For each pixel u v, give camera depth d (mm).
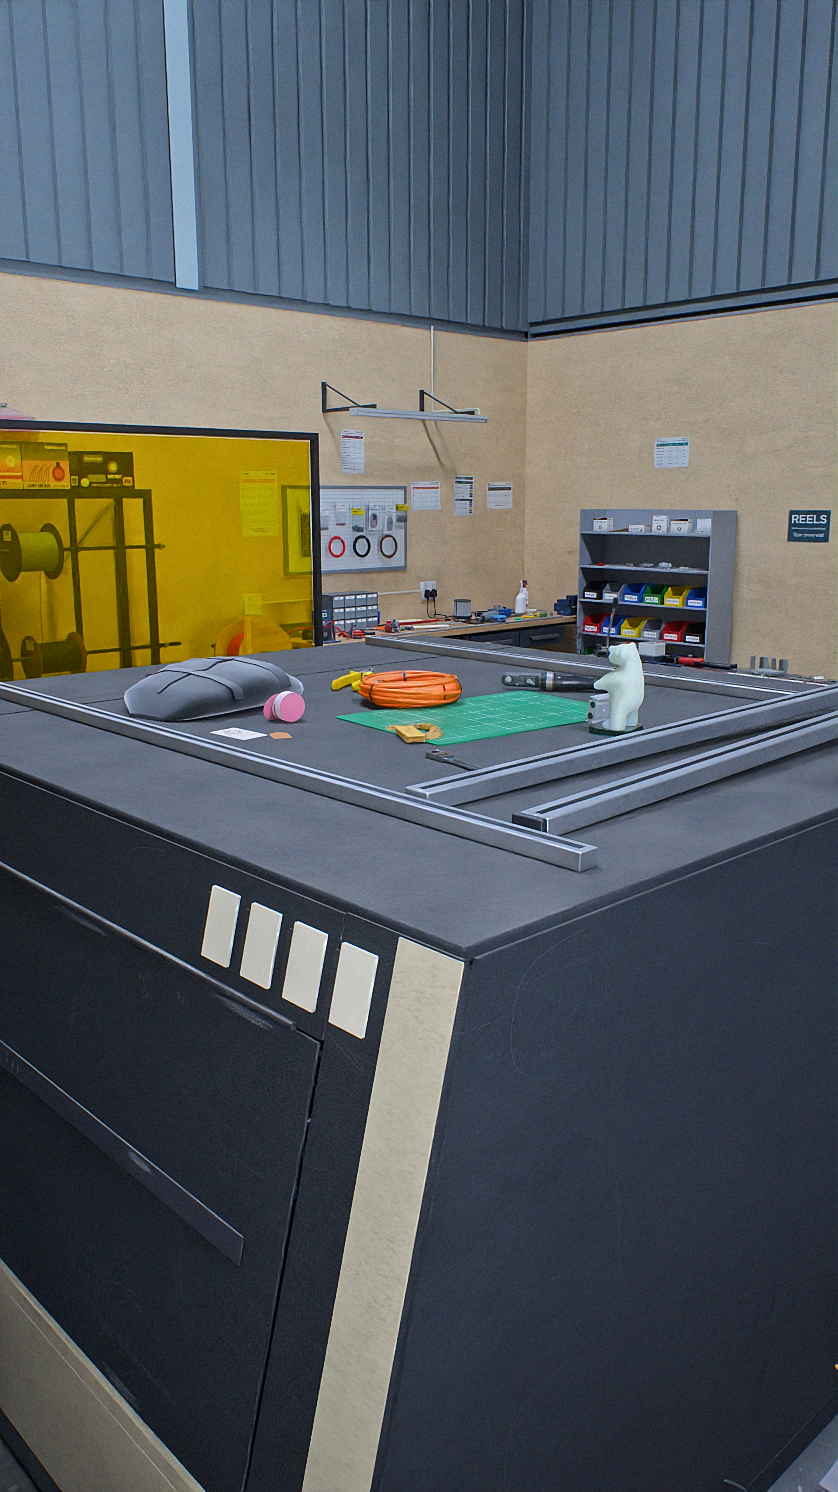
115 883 1415
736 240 7586
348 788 1453
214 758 1677
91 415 6640
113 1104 1366
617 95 8086
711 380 7868
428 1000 1014
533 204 8764
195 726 1945
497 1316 1100
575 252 8544
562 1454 1217
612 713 1847
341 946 1095
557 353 8799
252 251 7234
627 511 8492
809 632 7610
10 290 6217
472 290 8521
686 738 1735
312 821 1377
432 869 1200
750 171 7445
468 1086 1017
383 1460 1020
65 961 1480
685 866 1215
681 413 8079
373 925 1076
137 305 6730
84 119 6357
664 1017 1223
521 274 8848
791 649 7724
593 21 8141
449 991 997
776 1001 1391
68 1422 1430
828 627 7507
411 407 8285
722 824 1362
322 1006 1117
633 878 1170
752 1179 1420
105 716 1918
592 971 1120
